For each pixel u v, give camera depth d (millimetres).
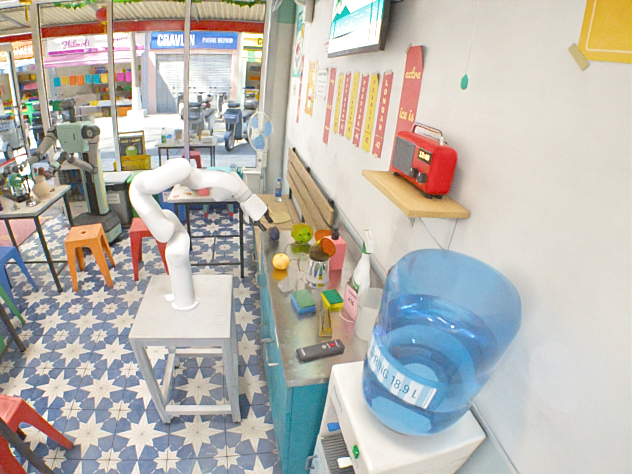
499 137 623
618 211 379
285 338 994
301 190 2461
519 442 553
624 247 372
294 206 3078
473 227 733
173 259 1172
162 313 1264
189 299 1300
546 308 522
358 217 1481
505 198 624
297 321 1070
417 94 928
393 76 1069
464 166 751
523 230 579
